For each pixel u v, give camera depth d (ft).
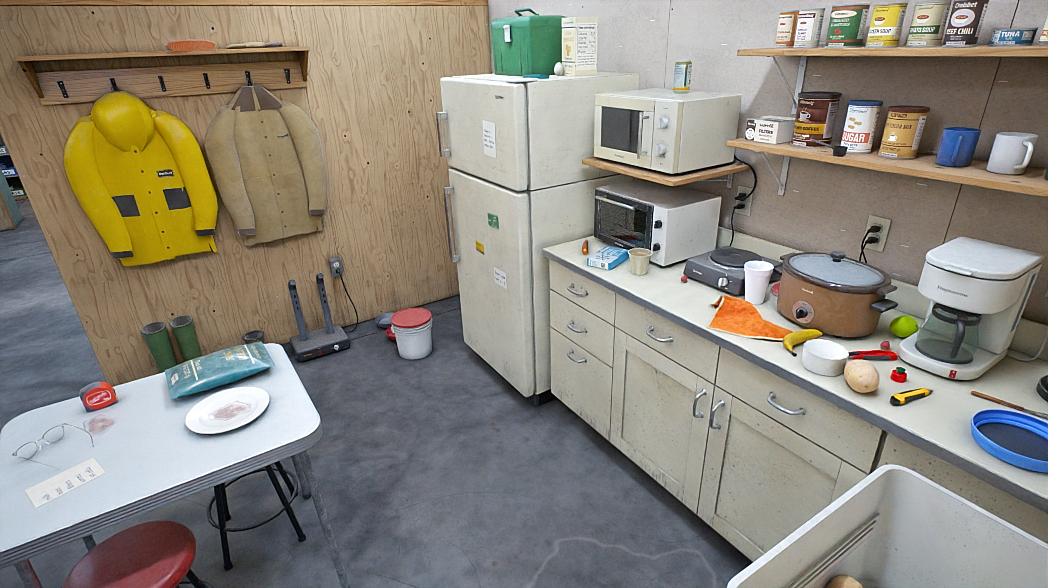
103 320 9.728
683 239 7.135
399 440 8.706
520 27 8.012
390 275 12.435
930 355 4.830
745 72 6.895
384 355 11.107
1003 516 3.848
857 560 4.171
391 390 9.973
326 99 10.451
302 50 9.267
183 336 9.980
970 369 4.632
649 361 6.735
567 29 7.800
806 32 5.622
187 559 5.080
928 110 5.048
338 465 8.231
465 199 9.114
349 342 11.333
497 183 8.050
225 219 10.224
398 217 12.059
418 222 12.358
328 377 10.433
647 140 6.807
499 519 7.204
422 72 11.254
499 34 8.479
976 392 4.507
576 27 7.624
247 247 10.598
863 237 6.177
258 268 10.841
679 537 6.855
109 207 8.880
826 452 4.931
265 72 9.707
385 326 12.019
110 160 8.738
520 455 8.302
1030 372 4.785
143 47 8.741
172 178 9.281
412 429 8.945
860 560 4.208
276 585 6.424
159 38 8.809
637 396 7.168
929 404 4.426
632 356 7.042
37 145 8.462
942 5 4.727
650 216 7.064
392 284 12.540
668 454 6.923
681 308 6.120
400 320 10.767
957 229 5.390
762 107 6.819
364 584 6.398
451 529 7.081
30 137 8.387
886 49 4.803
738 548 6.230
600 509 7.302
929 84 5.284
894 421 4.252
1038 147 4.732
